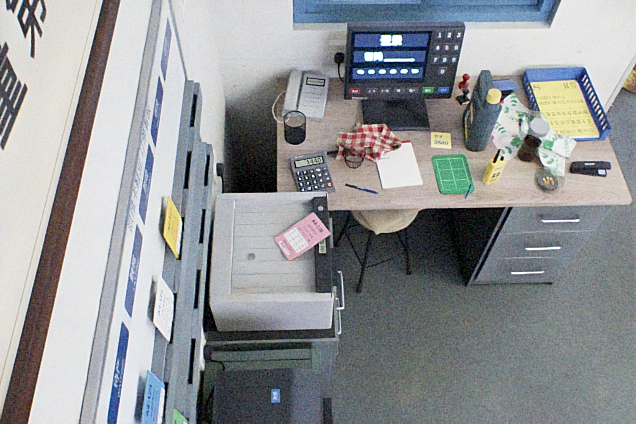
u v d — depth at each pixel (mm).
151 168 1212
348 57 2202
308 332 1915
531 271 2654
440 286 2864
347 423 2509
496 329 2752
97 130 928
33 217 677
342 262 2922
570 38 2412
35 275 679
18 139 644
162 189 1310
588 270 2929
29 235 666
